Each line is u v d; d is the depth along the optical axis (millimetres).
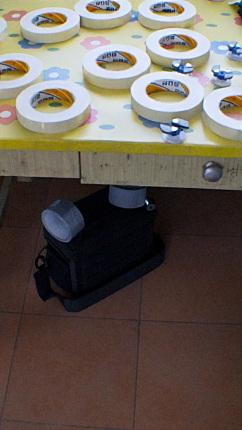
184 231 1836
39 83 1037
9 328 1580
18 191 1972
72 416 1393
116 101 1035
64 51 1167
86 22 1236
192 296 1656
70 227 1448
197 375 1473
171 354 1520
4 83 1039
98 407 1411
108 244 1560
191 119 995
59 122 955
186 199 1939
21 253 1775
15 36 1220
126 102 1032
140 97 1001
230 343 1541
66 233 1514
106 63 1130
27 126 974
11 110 1019
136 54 1108
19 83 1038
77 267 1536
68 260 1500
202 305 1633
